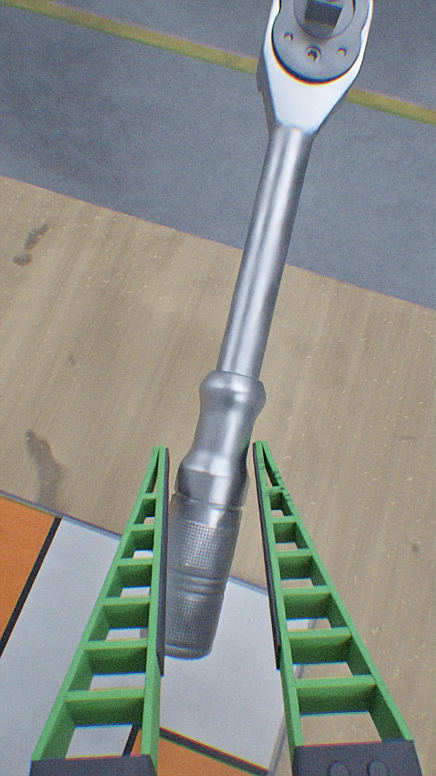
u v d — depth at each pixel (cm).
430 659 31.3
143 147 143.9
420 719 30.3
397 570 32.9
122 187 139.5
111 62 153.5
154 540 18.3
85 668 15.8
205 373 36.7
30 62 152.5
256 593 31.8
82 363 36.7
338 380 36.8
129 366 36.7
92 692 14.7
